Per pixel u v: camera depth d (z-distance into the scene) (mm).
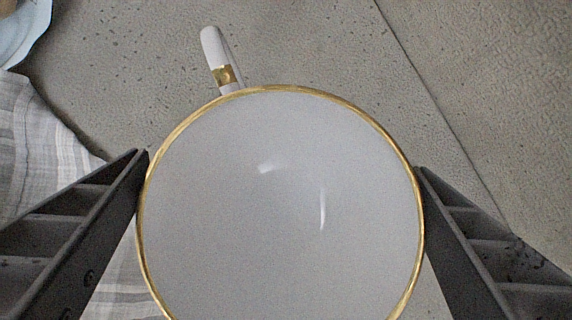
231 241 158
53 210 100
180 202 141
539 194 333
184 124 116
